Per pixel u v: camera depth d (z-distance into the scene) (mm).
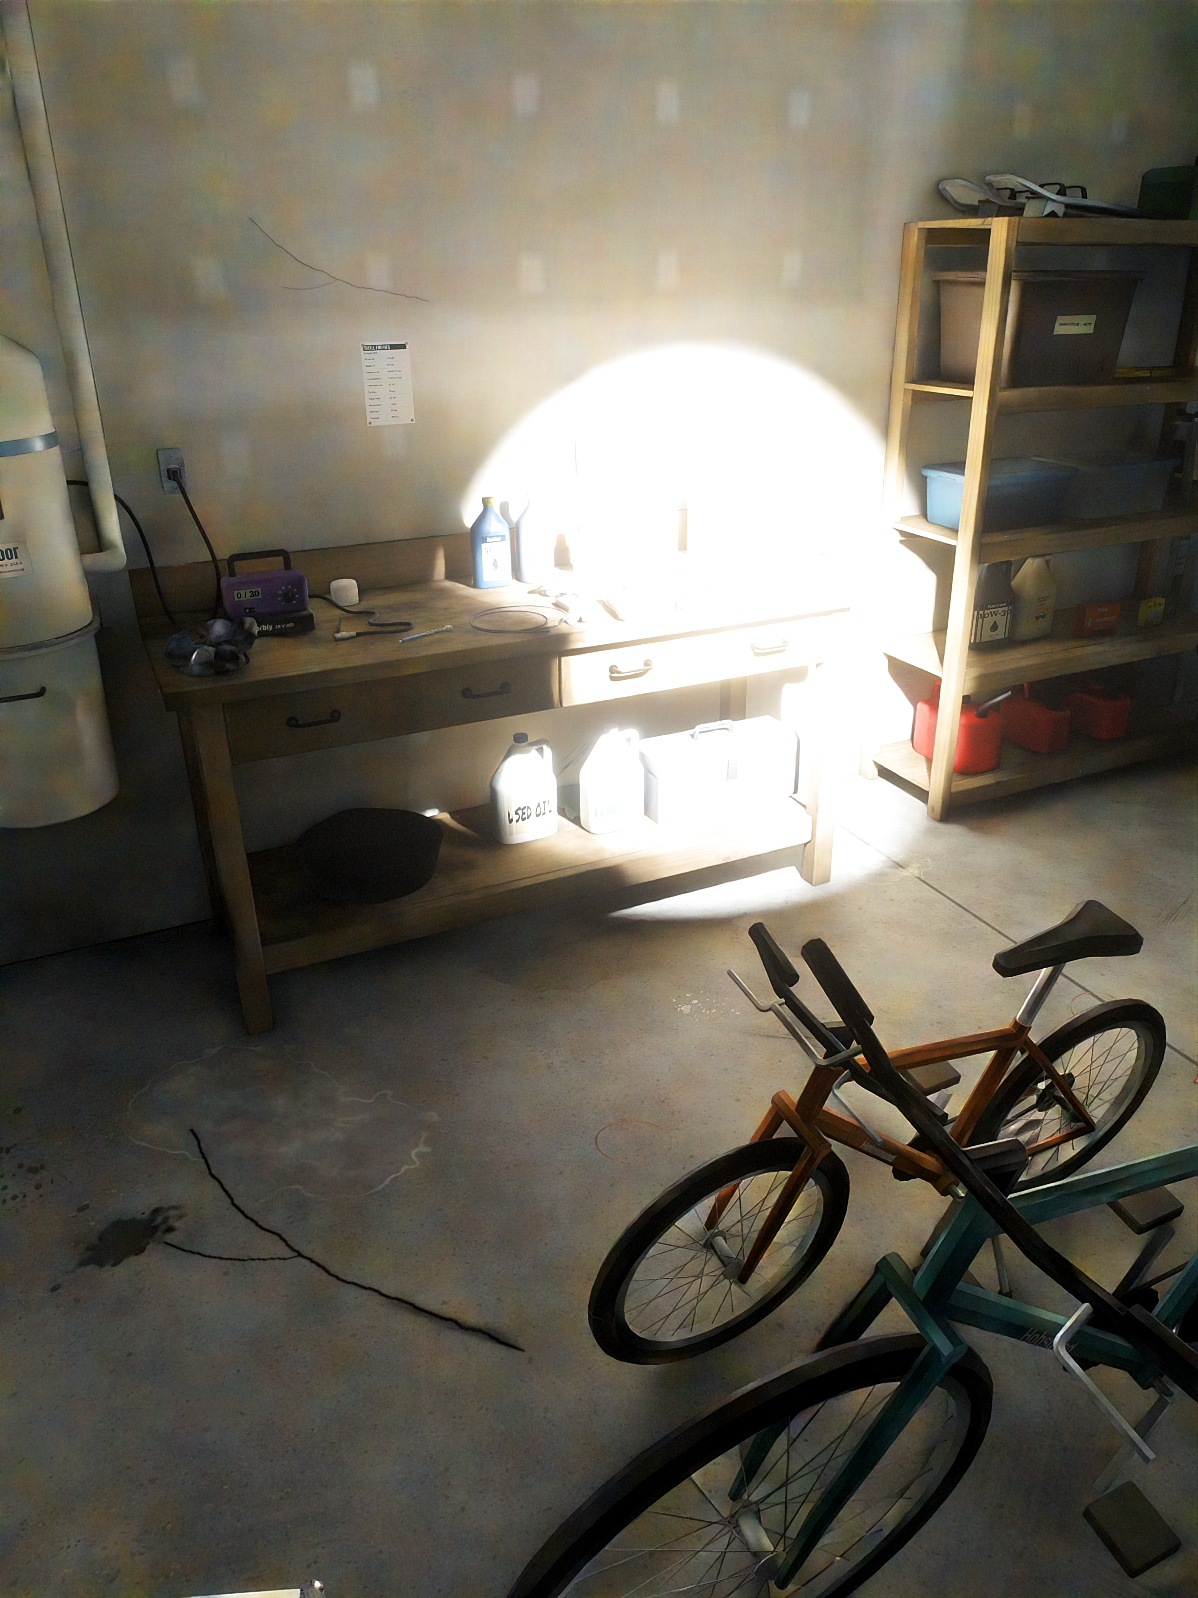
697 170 3067
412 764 3359
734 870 3486
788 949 3079
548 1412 1836
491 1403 1852
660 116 2972
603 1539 1097
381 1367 1915
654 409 3272
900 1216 2207
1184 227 3291
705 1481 1726
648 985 2934
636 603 2815
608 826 3229
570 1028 2772
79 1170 2347
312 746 2562
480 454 3102
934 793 3760
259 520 2918
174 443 2766
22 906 3022
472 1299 2042
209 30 2486
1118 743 4105
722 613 2842
